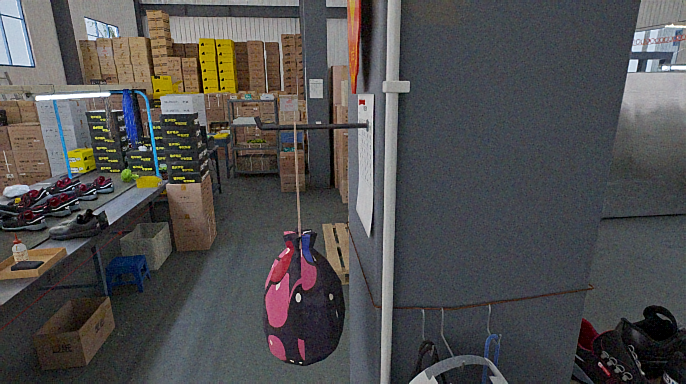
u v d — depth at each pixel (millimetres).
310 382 2322
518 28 485
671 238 4408
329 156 6488
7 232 2717
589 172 554
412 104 495
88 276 3629
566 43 498
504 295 594
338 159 6280
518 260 580
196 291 3352
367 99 567
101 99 8511
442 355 611
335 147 6427
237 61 12657
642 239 4386
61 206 2989
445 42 479
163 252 3904
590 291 3307
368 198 594
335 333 616
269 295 597
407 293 571
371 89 542
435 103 498
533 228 568
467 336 607
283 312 592
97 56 11527
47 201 2997
